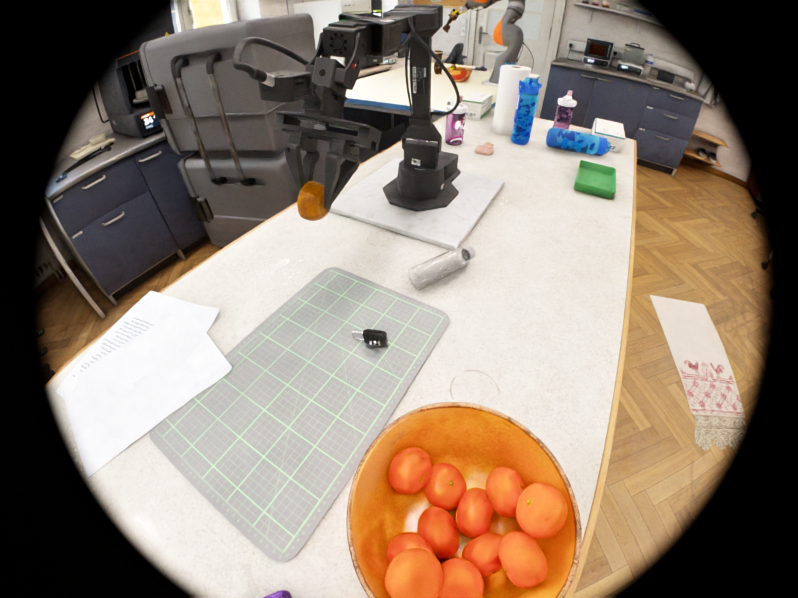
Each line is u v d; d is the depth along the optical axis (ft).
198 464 1.327
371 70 9.552
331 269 2.289
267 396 1.582
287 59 4.566
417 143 2.704
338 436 1.441
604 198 3.087
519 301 2.065
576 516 0.921
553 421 1.489
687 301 5.915
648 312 5.734
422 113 2.496
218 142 4.781
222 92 4.206
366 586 0.807
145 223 5.897
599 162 3.767
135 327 1.909
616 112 10.150
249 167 4.982
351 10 8.202
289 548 1.113
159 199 5.979
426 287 2.165
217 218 5.787
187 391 1.582
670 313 5.697
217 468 1.320
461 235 2.516
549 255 2.411
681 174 10.547
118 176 5.144
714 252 7.136
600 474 1.302
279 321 1.940
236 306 2.047
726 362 4.835
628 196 3.136
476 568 0.924
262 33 3.817
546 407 1.542
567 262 2.351
